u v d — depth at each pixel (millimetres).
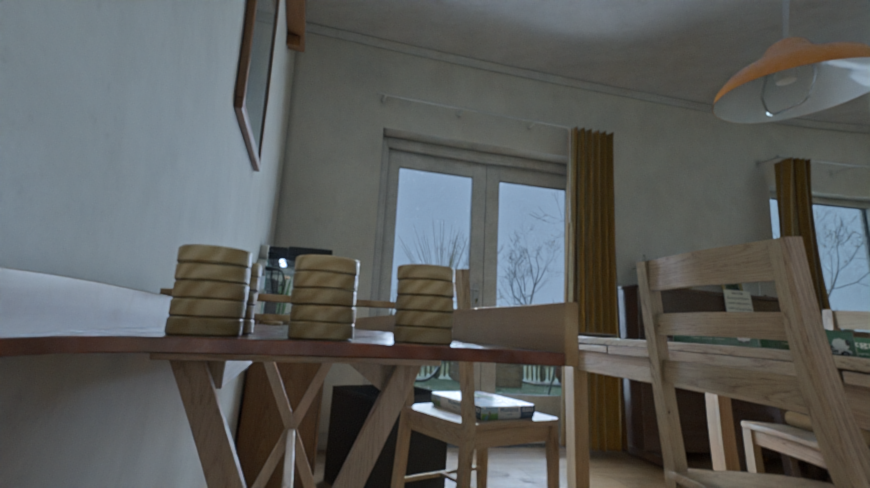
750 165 4343
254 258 2074
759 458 2059
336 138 3358
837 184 4547
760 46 3480
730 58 3615
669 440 1180
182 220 849
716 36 3369
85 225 496
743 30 3310
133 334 329
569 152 3651
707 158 4231
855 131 4694
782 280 908
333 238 3226
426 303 393
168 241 779
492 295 3700
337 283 378
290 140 3268
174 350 308
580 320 3381
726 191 4221
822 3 3118
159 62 658
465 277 1621
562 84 3957
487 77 3782
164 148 710
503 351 368
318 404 2287
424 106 3589
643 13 3153
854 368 1080
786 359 1193
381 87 3520
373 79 3514
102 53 502
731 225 4169
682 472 1168
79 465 582
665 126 4172
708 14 3156
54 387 490
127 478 752
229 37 1095
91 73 483
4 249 390
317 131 3330
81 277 502
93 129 493
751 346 1332
